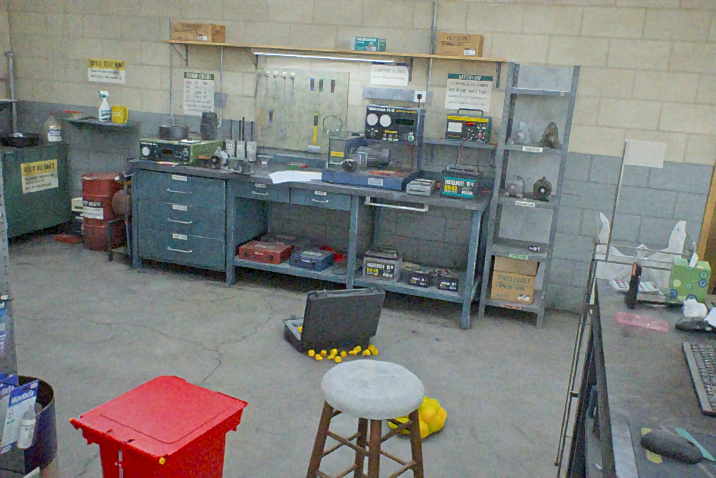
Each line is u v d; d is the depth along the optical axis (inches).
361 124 206.70
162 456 78.79
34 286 190.74
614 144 184.51
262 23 209.66
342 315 154.07
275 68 210.63
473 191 173.95
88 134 240.70
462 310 180.12
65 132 243.80
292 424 126.42
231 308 183.72
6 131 246.32
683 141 178.81
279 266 195.93
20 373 139.29
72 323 166.58
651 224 186.14
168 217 203.38
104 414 86.65
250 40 212.26
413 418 89.60
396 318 184.32
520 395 144.04
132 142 235.39
